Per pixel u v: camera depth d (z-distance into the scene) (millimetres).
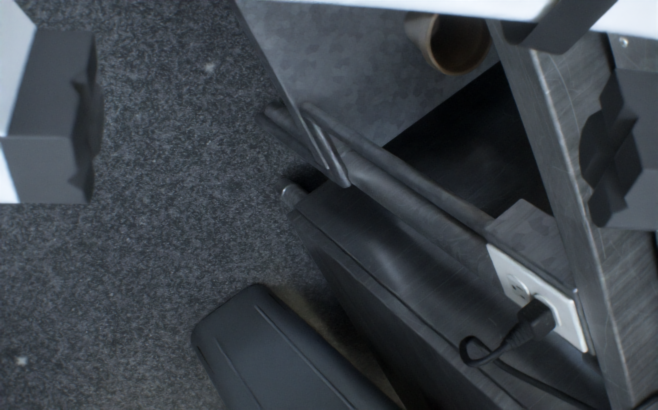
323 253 1260
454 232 990
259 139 1444
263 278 1564
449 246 991
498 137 1251
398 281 1111
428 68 1237
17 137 93
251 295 1516
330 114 1185
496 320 992
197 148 1393
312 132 1131
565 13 65
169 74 1315
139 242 1407
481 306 1019
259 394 1308
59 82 98
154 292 1459
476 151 1248
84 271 1375
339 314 1691
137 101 1306
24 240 1298
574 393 868
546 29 68
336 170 1171
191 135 1378
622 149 108
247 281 1549
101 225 1359
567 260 673
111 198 1349
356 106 1201
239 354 1404
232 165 1438
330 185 1335
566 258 675
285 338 1381
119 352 1471
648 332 655
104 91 1272
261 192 1489
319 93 1163
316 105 1168
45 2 1167
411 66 1221
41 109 95
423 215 1038
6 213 1265
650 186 105
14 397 1395
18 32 98
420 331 1038
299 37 1113
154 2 1254
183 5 1280
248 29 1081
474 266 952
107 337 1446
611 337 639
